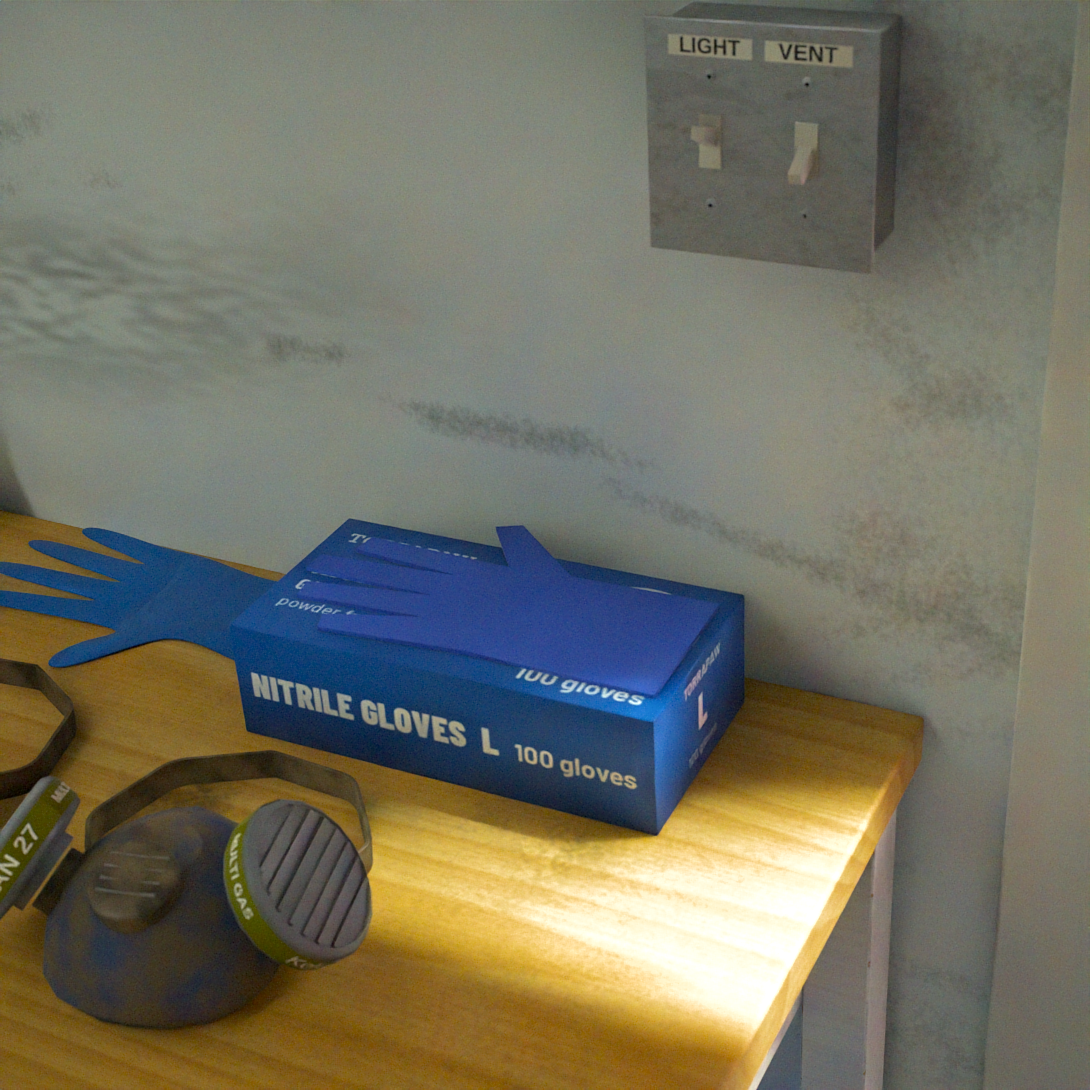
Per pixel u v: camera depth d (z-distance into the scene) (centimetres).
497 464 103.7
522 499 104.1
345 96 96.6
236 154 101.7
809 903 85.6
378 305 102.2
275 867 78.8
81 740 100.4
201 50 99.4
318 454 109.6
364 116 96.6
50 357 116.1
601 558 103.5
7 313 116.0
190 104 101.5
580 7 88.0
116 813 93.3
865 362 90.1
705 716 94.0
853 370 90.6
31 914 88.0
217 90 100.2
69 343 114.7
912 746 96.5
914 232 85.7
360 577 99.8
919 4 80.6
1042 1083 105.2
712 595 96.6
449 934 85.1
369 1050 79.0
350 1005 81.4
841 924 101.2
